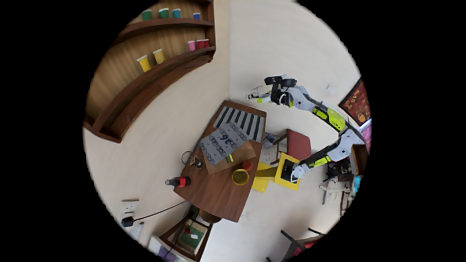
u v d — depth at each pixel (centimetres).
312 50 24.9
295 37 24.9
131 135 15.2
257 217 70.8
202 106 51.4
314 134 81.3
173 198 41.5
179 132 38.1
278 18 19.3
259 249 37.8
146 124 20.0
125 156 13.4
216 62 45.4
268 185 95.3
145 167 21.3
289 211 67.7
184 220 50.4
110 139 7.5
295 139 83.5
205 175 45.0
